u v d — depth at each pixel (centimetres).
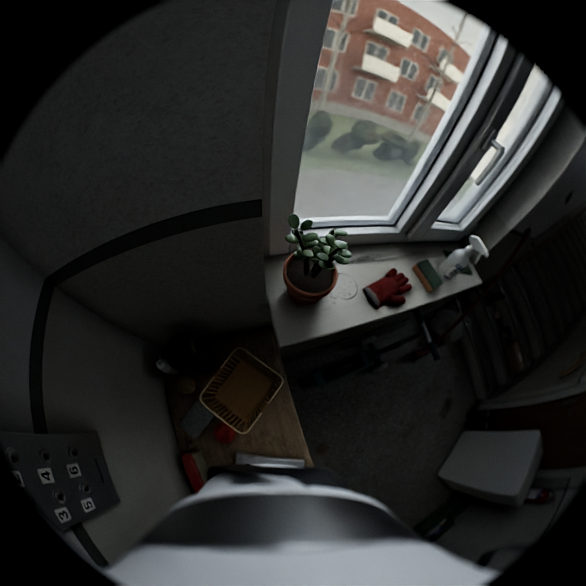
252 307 40.8
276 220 36.1
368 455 105.1
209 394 44.1
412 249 56.3
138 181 10.0
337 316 42.2
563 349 58.6
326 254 28.1
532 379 78.0
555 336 78.0
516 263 80.2
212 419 41.4
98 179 7.3
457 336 135.1
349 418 116.3
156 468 22.9
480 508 51.8
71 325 14.9
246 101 8.0
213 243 20.8
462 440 104.6
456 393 131.0
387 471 99.4
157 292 24.8
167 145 8.8
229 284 30.0
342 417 116.2
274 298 41.9
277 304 41.4
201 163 11.6
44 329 8.8
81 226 9.4
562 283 77.6
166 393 41.8
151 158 9.0
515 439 53.5
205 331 45.4
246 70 5.6
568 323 69.9
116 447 15.9
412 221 46.9
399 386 129.7
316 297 34.6
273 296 42.0
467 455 85.5
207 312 36.4
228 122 9.2
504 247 55.8
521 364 99.2
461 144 21.7
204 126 8.8
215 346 49.8
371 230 49.0
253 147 12.0
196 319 37.7
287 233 40.6
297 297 37.2
